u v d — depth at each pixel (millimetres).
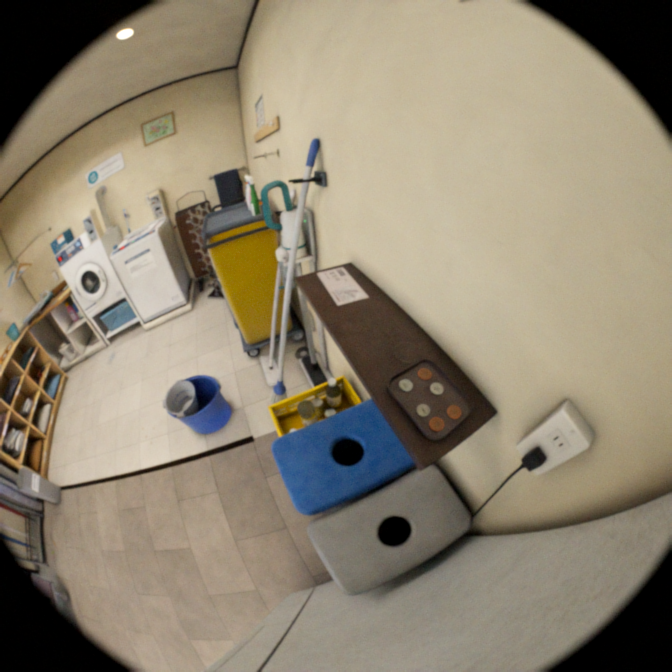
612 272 107
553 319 200
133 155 1136
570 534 133
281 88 538
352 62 233
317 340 1512
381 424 622
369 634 167
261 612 523
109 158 971
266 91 677
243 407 1379
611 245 98
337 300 541
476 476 422
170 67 524
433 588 261
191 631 320
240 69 920
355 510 464
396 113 258
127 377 1528
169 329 1933
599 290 129
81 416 1185
